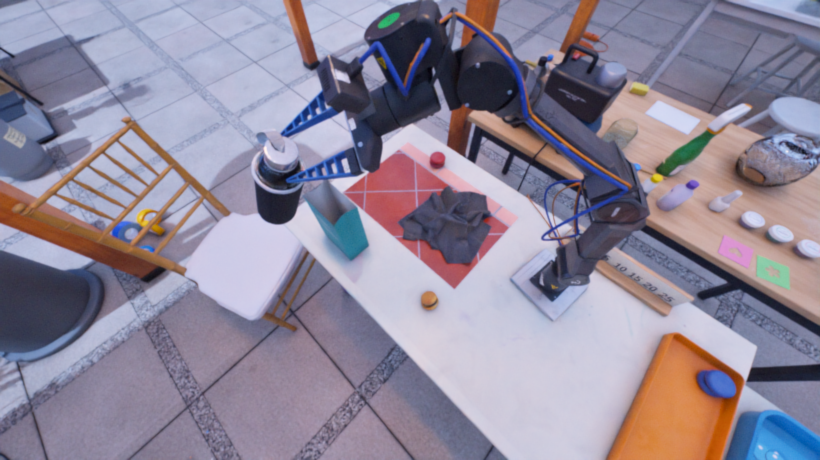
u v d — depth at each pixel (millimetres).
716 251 767
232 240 1179
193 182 1078
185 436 1221
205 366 1354
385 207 901
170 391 1305
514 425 617
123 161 2018
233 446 1201
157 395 1298
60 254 1662
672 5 2986
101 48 2758
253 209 1796
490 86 284
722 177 890
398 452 1181
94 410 1273
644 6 2985
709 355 652
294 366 1348
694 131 991
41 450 1205
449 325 722
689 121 1013
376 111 328
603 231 485
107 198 869
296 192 433
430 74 304
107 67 2597
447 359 683
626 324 716
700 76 2386
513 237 843
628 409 628
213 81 2465
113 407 1278
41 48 2775
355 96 276
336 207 805
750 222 779
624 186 349
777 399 1251
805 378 824
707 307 1451
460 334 711
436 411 1251
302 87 2404
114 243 895
